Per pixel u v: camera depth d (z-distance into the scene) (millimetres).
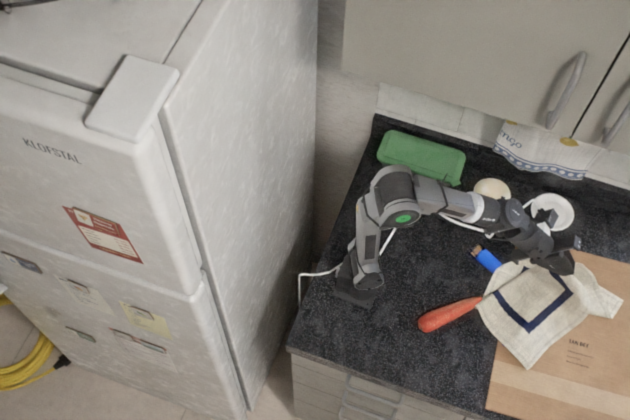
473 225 1682
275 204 1635
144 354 1785
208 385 1835
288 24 1262
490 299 1573
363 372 1511
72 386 2385
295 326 1557
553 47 935
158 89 862
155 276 1215
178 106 904
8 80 886
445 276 1619
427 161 1677
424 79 1077
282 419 2346
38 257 1373
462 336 1553
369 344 1540
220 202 1214
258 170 1389
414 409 1697
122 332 1660
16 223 1238
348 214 1690
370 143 1786
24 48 909
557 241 1410
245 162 1283
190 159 1007
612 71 935
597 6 857
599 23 877
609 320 1571
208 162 1087
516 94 1034
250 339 1873
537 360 1526
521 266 1621
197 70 926
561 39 919
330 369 1661
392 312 1576
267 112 1316
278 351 2455
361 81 1660
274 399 2377
